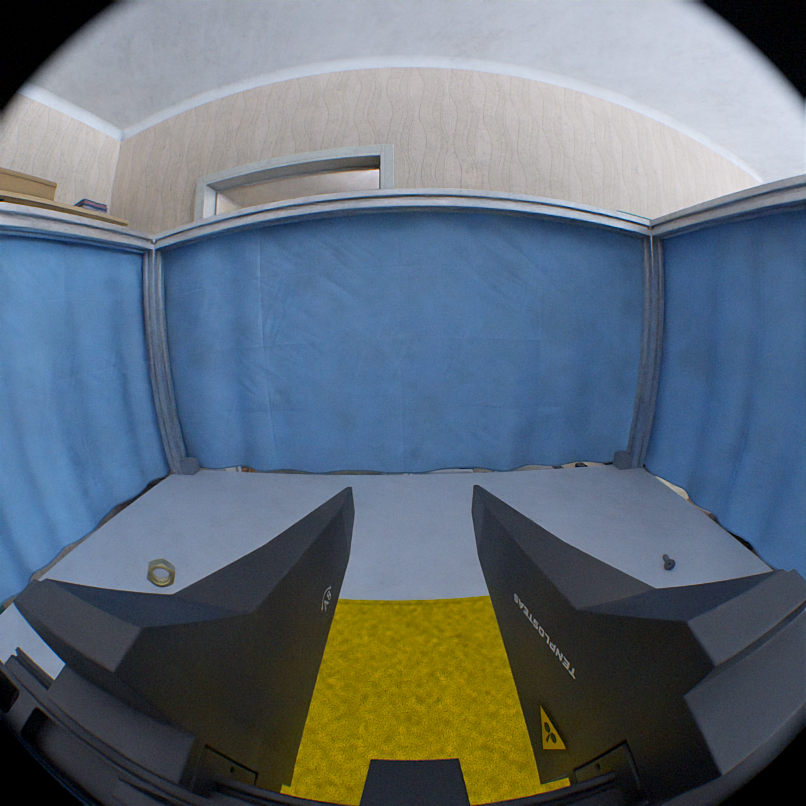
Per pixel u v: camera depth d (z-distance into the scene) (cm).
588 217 52.2
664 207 107.2
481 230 59.7
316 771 14.8
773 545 26.7
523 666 5.3
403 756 16.9
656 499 53.3
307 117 97.7
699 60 38.3
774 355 29.3
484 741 17.8
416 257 60.3
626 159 101.2
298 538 6.3
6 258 19.8
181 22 36.3
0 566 18.3
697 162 96.3
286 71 86.4
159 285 58.6
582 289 61.5
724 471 42.3
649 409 63.8
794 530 23.2
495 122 99.6
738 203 26.9
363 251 61.3
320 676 24.9
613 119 94.5
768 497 30.6
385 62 88.4
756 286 31.0
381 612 34.1
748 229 29.2
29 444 29.5
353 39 72.3
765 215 23.4
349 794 13.1
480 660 26.8
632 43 48.9
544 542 5.9
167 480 65.9
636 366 66.4
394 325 64.4
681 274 49.9
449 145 103.7
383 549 46.8
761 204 21.9
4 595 17.5
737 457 38.7
